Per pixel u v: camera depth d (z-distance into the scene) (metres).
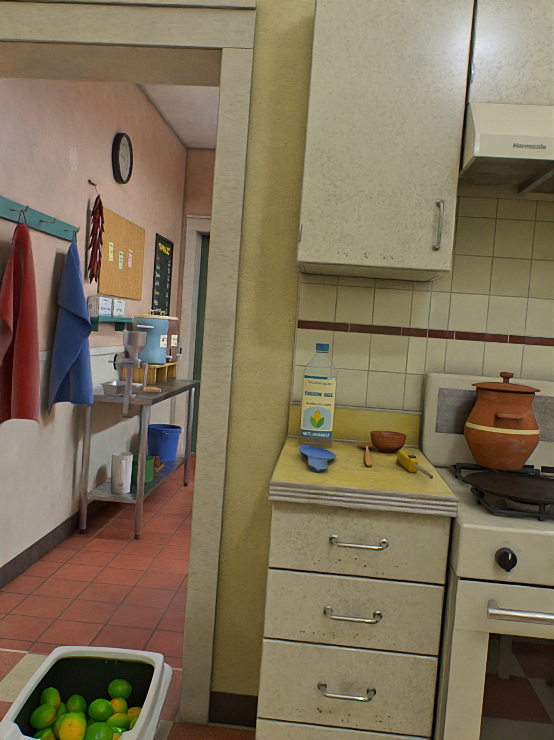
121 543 3.709
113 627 2.702
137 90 4.419
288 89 1.981
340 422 2.005
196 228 5.966
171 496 4.773
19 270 2.807
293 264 2.009
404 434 1.883
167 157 5.313
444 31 1.620
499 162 1.685
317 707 1.463
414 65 1.630
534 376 1.964
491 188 1.938
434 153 1.638
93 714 1.933
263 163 1.999
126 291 4.473
